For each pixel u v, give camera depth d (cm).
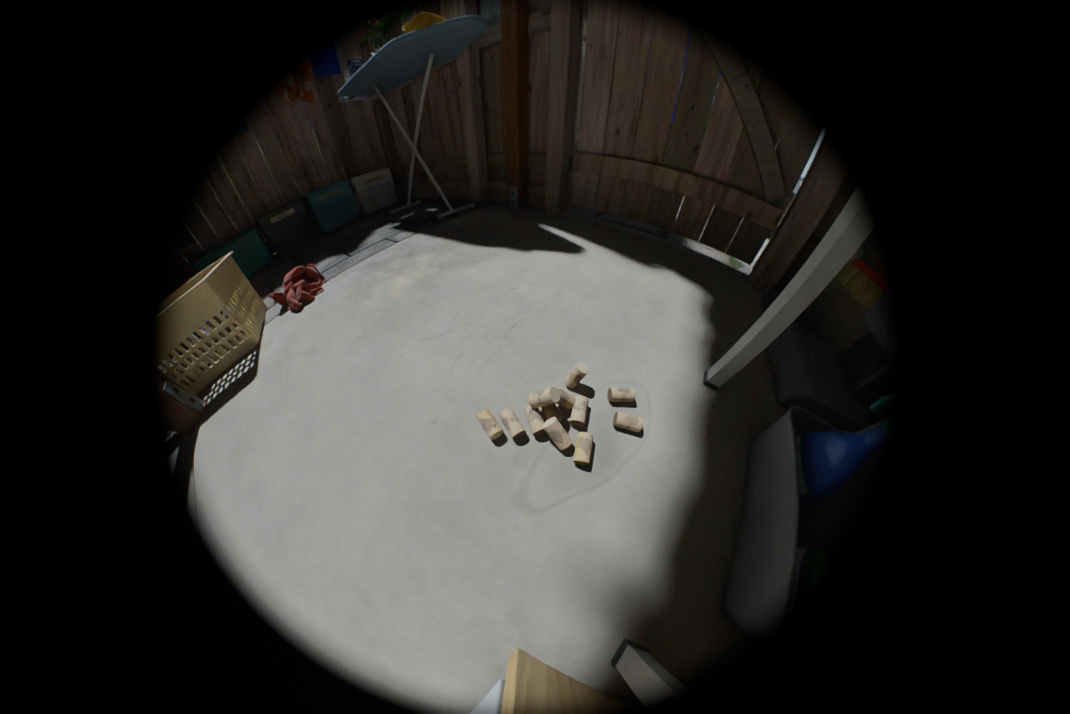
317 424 30.9
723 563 17.7
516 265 65.2
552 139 74.5
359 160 129.6
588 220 99.7
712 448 28.8
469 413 34.1
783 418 21.8
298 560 16.6
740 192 54.0
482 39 52.0
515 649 13.8
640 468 28.0
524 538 22.7
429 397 35.8
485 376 38.8
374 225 111.3
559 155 78.6
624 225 98.3
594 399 35.7
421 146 120.8
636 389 36.8
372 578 17.6
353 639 11.9
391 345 43.7
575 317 49.2
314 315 52.3
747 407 33.1
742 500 22.7
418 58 50.9
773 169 41.1
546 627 15.6
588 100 62.2
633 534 22.3
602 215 108.4
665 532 21.9
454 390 36.8
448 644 13.7
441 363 40.6
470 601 17.4
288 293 52.2
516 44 46.9
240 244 74.8
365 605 15.2
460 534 22.7
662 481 26.5
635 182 78.9
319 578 15.9
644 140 64.0
